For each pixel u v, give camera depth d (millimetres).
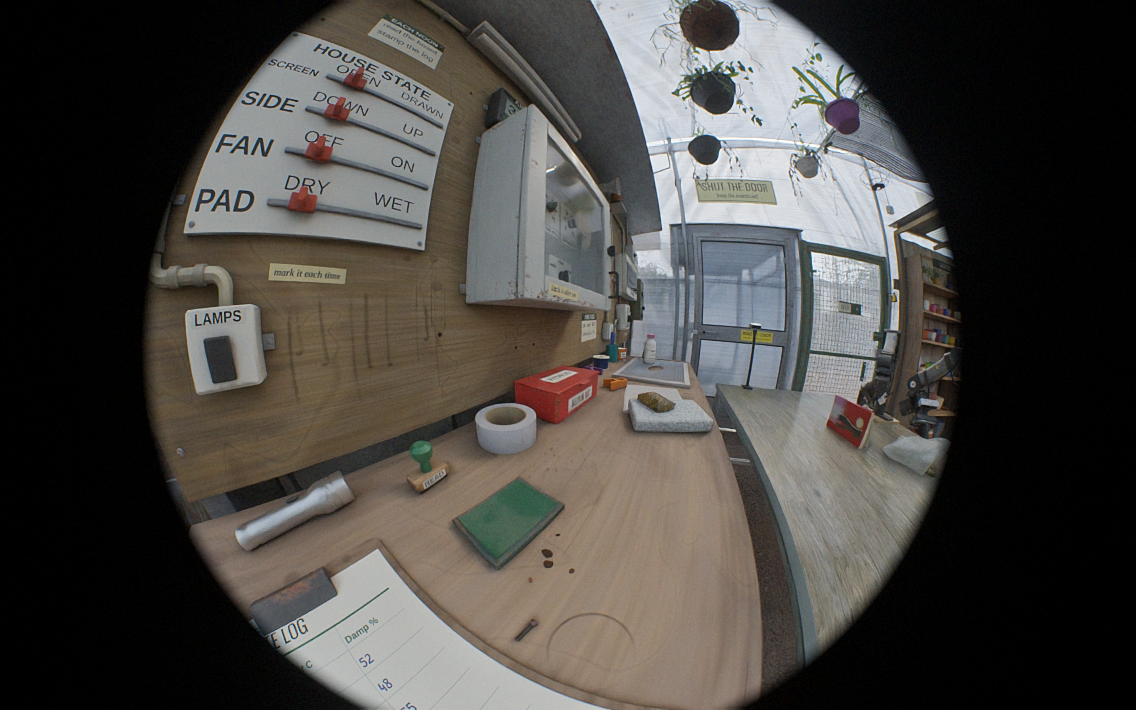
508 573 125
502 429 320
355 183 169
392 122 171
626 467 285
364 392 240
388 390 275
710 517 163
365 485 191
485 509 192
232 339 66
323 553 76
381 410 263
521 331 564
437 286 340
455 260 364
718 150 931
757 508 730
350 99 97
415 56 127
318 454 168
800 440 392
